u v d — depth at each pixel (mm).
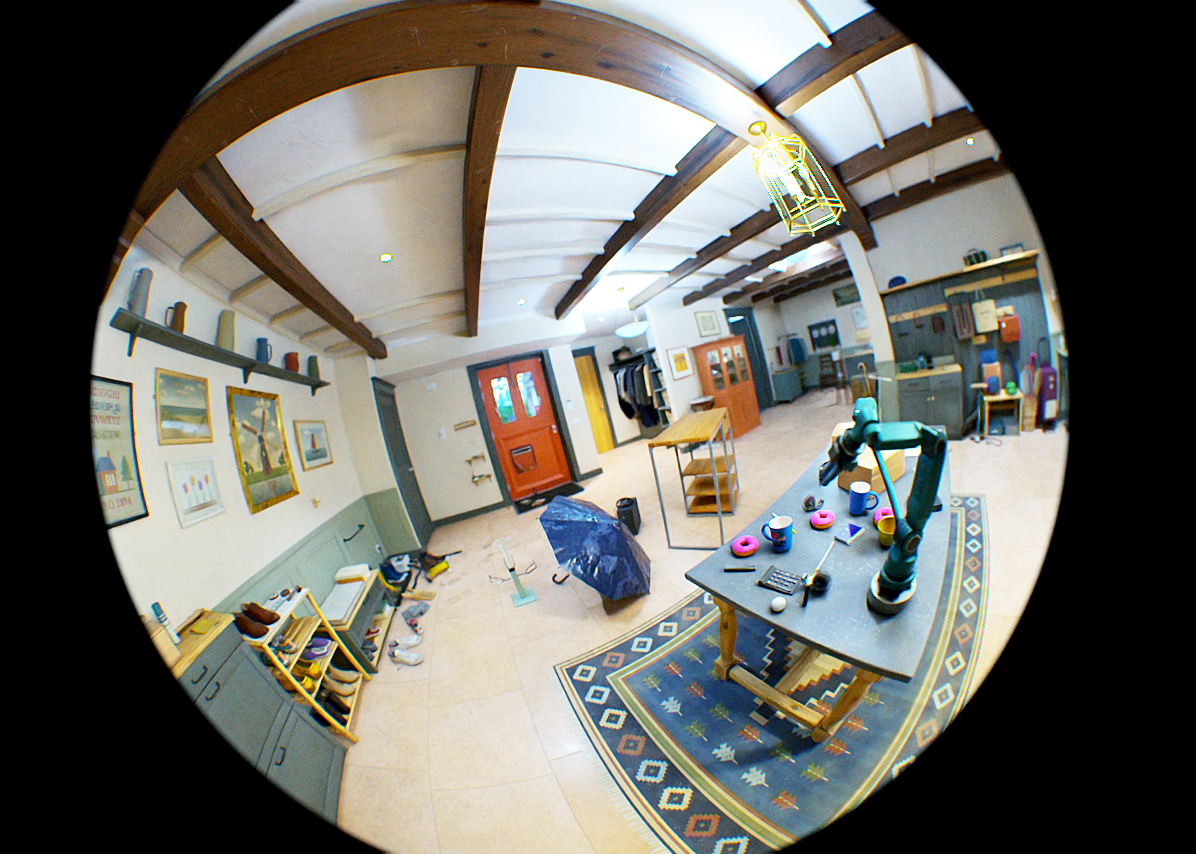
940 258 943
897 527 314
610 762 467
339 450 2384
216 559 376
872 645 209
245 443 913
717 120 711
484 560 2637
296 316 1525
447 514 3976
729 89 516
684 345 4882
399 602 1829
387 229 1257
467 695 908
